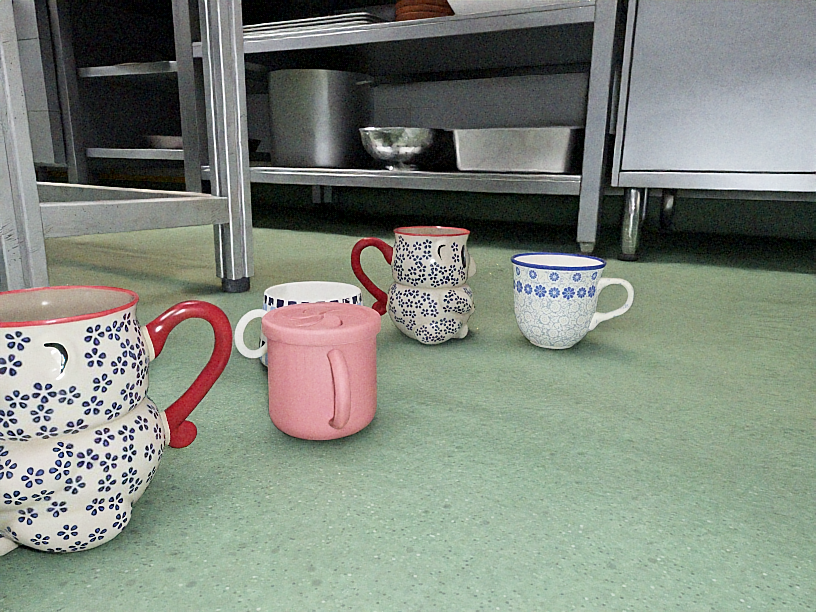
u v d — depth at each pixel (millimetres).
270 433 438
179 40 1739
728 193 1747
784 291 973
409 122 2188
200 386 351
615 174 1213
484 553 308
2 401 273
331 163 1772
